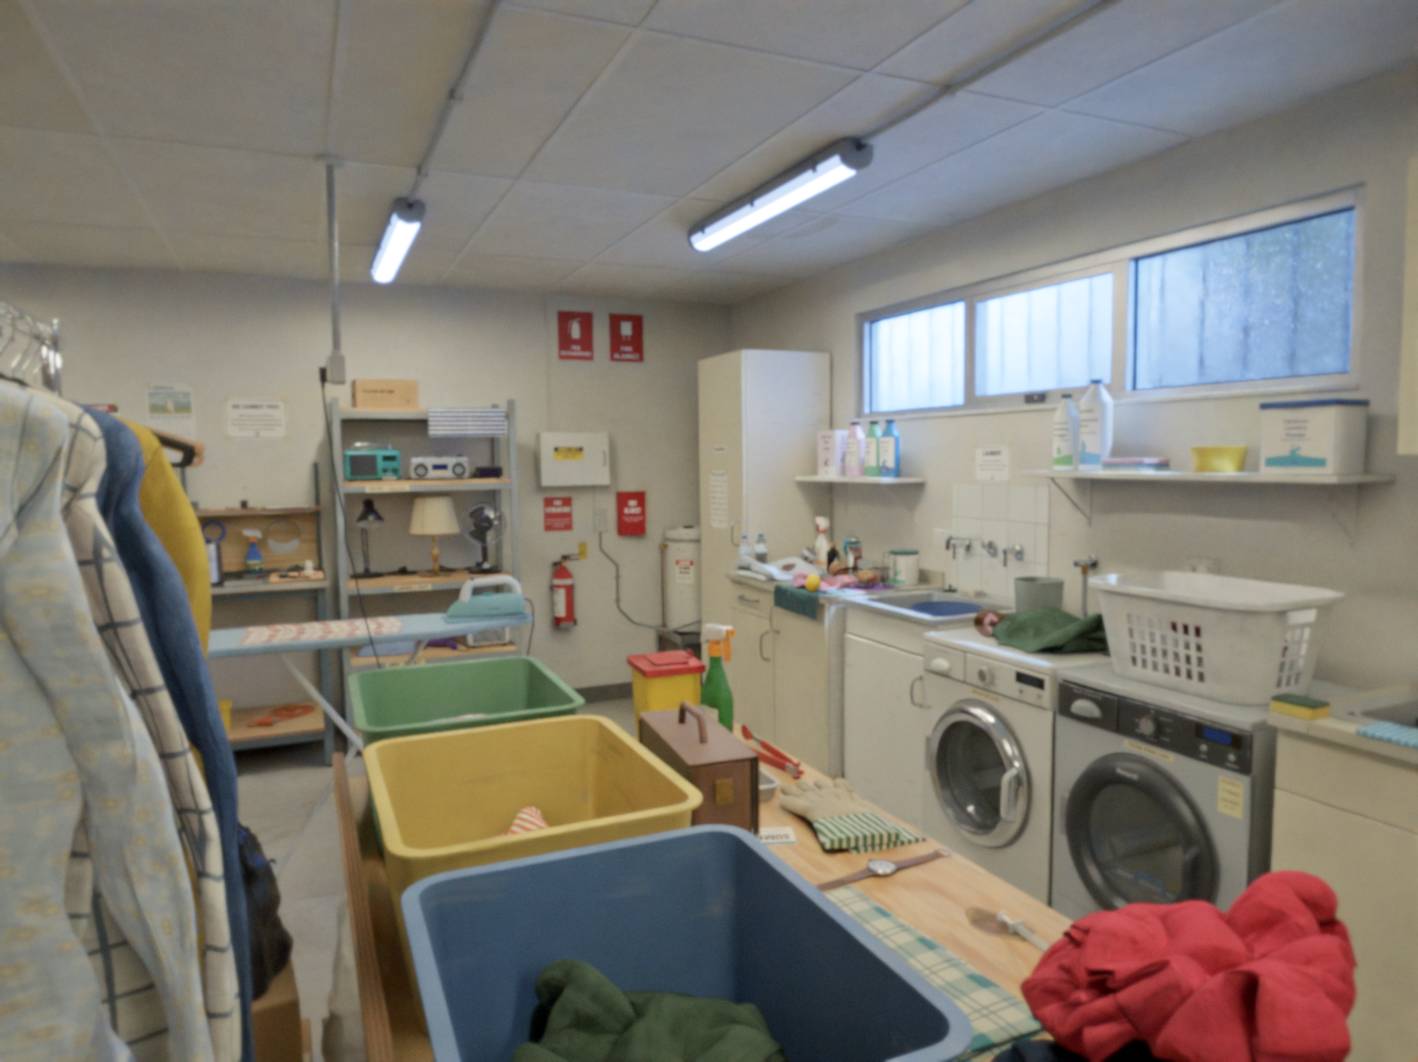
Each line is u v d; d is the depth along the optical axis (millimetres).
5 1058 487
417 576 4802
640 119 2570
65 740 496
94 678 494
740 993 874
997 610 3522
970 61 2208
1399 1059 1790
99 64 2144
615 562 5538
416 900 759
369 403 4577
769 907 823
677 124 2613
